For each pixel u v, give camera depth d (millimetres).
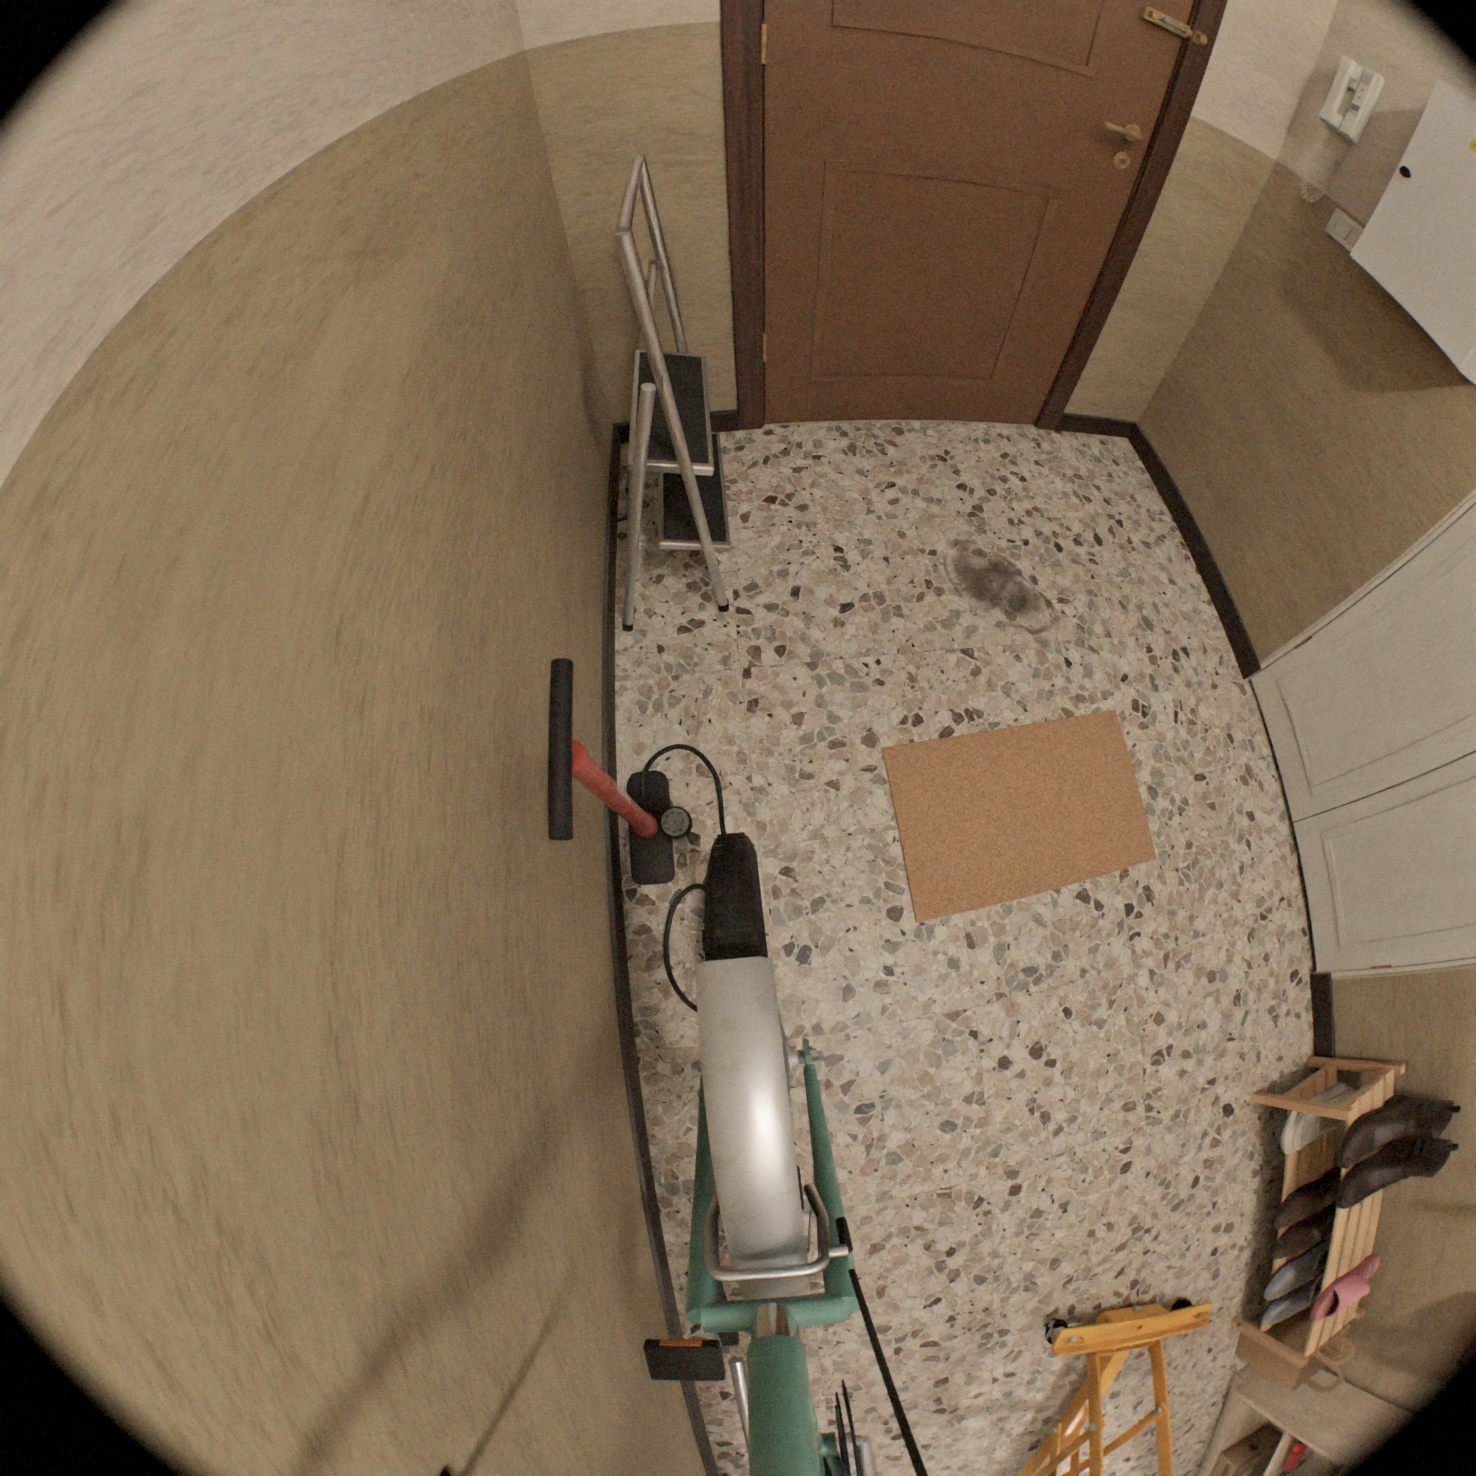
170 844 180
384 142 283
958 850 1145
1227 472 1224
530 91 591
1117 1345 571
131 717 163
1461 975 499
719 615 1358
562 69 575
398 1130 300
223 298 183
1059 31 474
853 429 1597
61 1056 79
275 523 275
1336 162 413
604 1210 640
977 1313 744
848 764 1225
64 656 122
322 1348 120
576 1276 474
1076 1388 592
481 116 451
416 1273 238
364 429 370
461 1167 359
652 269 891
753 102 699
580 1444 264
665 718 1264
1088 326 1224
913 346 1345
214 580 224
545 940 699
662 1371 371
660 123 732
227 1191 134
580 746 701
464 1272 290
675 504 1175
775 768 1223
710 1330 218
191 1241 94
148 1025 135
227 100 100
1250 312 928
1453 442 481
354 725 366
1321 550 947
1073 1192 853
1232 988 999
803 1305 230
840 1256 257
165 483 177
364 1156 253
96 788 137
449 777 513
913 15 505
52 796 111
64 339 83
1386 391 614
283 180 189
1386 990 713
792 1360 183
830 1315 223
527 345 772
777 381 1444
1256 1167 799
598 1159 684
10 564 86
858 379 1448
